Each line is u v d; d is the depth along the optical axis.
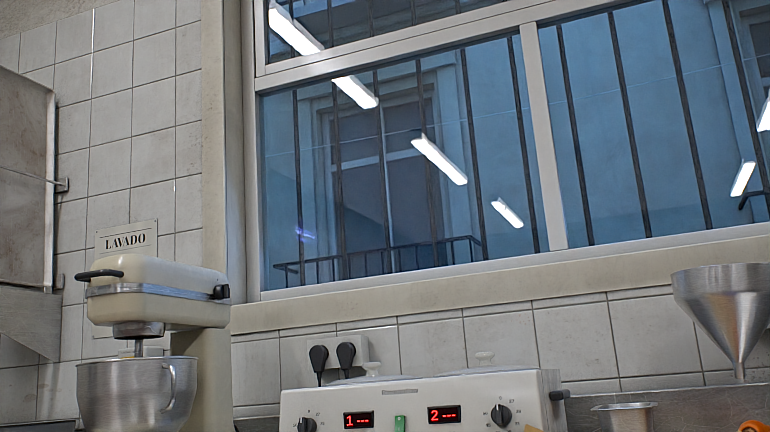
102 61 2.016
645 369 1.313
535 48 1.622
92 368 1.178
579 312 1.379
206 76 1.850
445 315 1.478
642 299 1.341
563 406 1.224
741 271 1.056
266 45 1.936
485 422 1.024
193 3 1.933
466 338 1.451
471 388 1.050
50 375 1.840
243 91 1.910
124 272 1.217
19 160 1.884
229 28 1.903
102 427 1.165
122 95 1.958
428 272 1.602
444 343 1.467
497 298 1.438
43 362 1.860
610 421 1.117
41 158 1.957
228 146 1.801
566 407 1.323
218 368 1.406
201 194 1.783
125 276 1.216
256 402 1.600
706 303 1.083
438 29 1.732
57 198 1.966
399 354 1.499
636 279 1.345
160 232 1.806
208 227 1.744
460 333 1.459
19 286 1.828
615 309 1.355
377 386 1.107
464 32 1.698
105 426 1.162
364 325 1.541
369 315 1.536
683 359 1.293
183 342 1.418
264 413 1.586
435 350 1.471
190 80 1.878
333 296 1.576
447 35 1.714
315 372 1.488
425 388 1.077
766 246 1.275
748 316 1.065
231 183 1.786
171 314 1.287
